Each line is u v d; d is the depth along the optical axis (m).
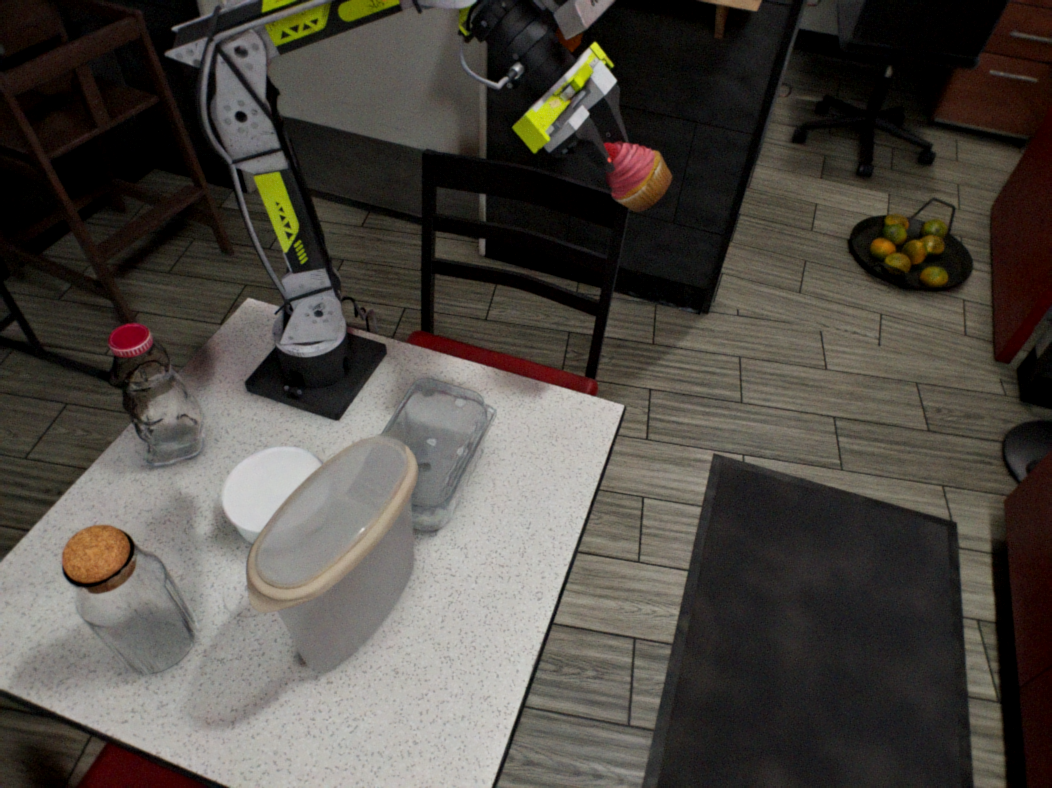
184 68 2.356
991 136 3.124
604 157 0.757
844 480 1.896
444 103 2.212
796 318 2.306
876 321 2.314
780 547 1.750
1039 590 1.488
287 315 0.964
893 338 2.264
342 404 0.984
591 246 2.281
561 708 1.485
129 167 2.604
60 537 0.852
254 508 0.833
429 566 0.849
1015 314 2.162
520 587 0.836
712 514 1.803
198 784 0.934
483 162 1.276
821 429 2.007
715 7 1.698
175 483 0.908
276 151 0.762
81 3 1.930
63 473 1.804
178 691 0.744
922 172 2.922
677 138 1.946
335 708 0.740
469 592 0.829
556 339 2.195
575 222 2.240
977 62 2.563
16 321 1.949
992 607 1.676
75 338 2.110
